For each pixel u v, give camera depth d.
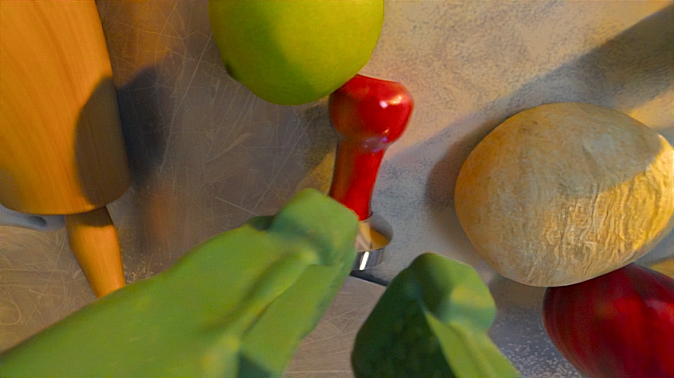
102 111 0.175
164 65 0.193
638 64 0.169
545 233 0.166
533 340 0.268
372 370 0.069
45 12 0.146
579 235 0.164
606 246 0.164
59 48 0.151
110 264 0.224
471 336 0.064
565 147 0.155
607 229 0.160
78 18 0.155
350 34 0.124
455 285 0.064
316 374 0.306
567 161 0.154
